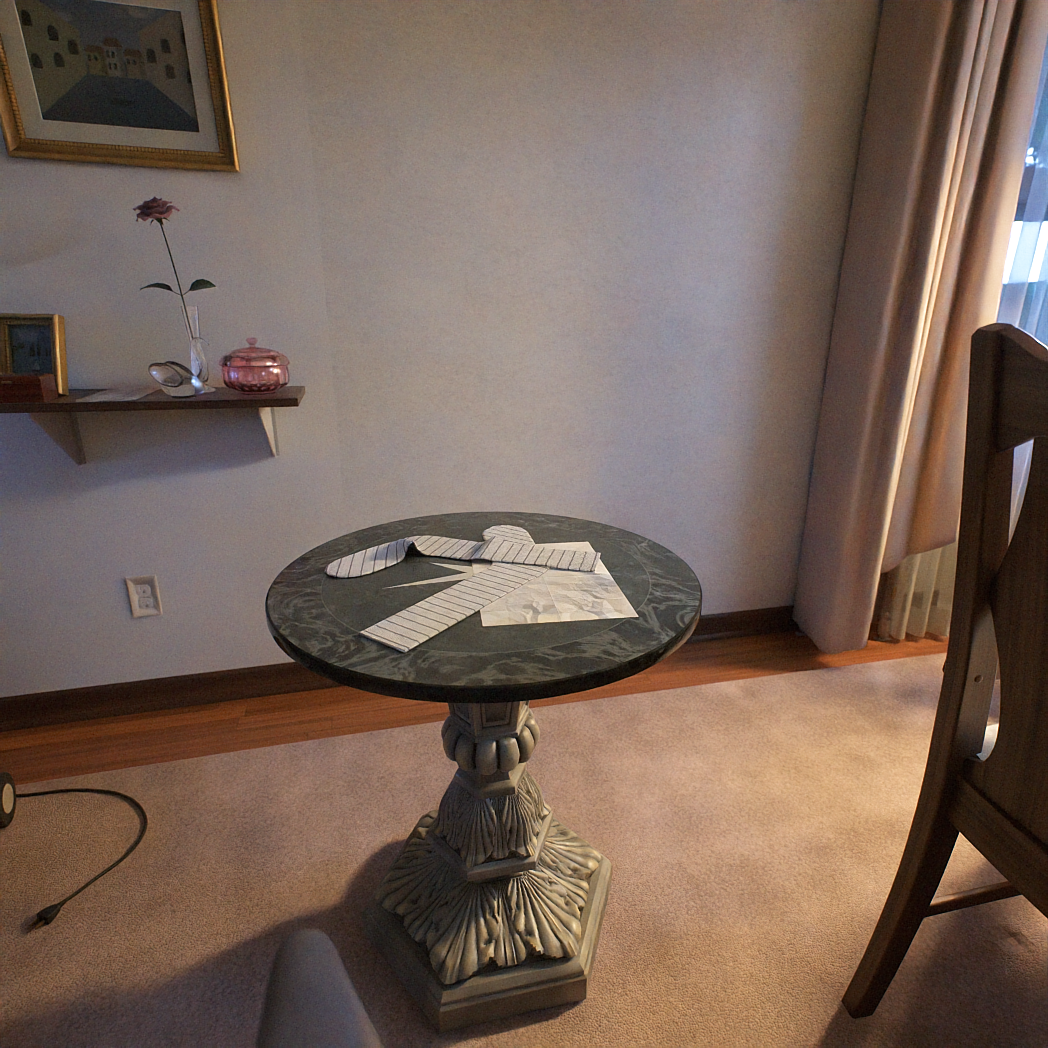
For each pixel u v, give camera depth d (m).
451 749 1.078
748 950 1.164
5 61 1.377
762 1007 1.074
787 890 1.281
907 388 1.776
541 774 1.581
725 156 1.794
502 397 1.842
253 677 1.899
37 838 1.405
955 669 0.896
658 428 1.983
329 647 0.812
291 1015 0.339
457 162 1.642
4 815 1.413
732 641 2.231
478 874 1.087
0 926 1.215
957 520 1.949
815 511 2.115
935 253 1.689
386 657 0.789
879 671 2.036
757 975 1.123
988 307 1.778
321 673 0.785
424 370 1.770
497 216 1.700
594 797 1.509
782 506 2.172
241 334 1.640
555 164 1.697
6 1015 1.070
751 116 1.779
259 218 1.577
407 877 1.181
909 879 1.003
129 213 1.516
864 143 1.838
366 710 1.845
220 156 1.508
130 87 1.442
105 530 1.701
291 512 1.798
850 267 1.906
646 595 0.959
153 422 1.653
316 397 1.725
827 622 2.042
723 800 1.505
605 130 1.702
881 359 1.796
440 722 1.773
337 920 1.214
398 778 1.567
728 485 2.100
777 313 1.965
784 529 2.201
